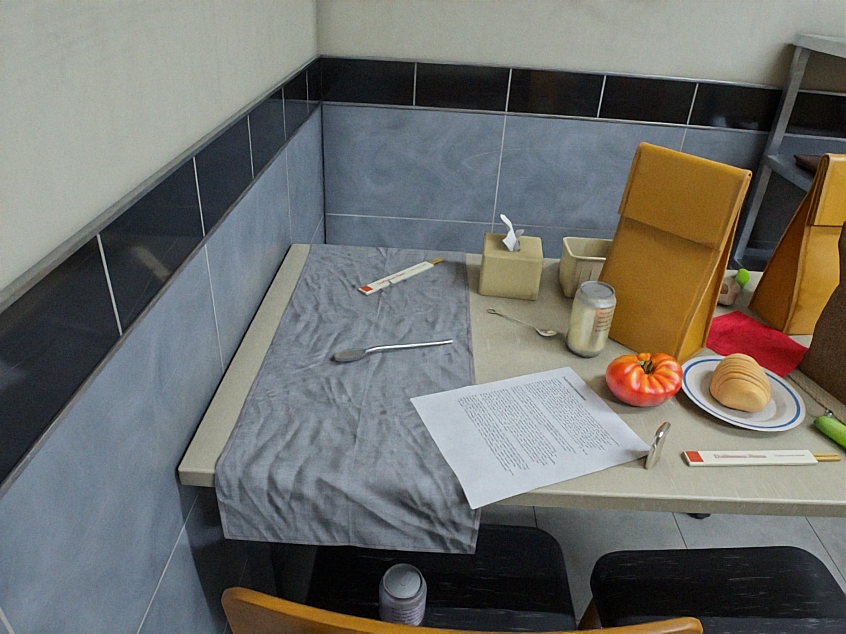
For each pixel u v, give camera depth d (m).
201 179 0.783
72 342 0.505
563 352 1.015
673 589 0.945
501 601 0.916
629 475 0.772
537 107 1.600
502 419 0.856
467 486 0.740
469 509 0.750
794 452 0.813
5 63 0.408
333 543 0.793
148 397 0.662
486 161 1.680
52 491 0.485
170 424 0.727
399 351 0.991
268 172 1.118
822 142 1.619
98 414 0.555
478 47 1.535
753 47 1.510
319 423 0.828
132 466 0.630
